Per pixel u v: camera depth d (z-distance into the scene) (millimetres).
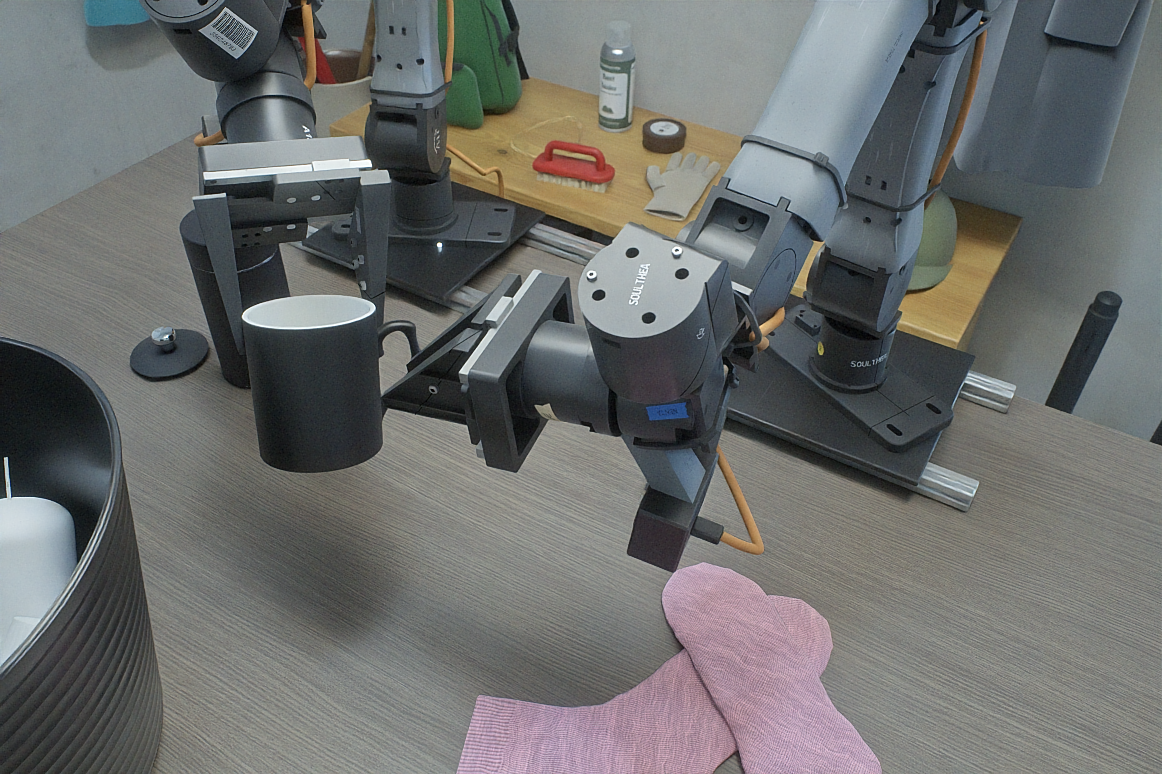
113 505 470
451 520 763
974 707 647
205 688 649
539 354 528
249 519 761
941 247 1526
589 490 790
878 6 515
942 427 809
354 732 627
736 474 806
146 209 1104
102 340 925
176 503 772
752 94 1828
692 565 734
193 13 539
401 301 979
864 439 801
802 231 540
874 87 521
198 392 872
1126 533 763
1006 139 1378
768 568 733
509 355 516
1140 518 775
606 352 457
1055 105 1311
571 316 586
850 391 826
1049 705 649
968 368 872
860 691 655
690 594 701
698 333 452
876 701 650
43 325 941
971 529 764
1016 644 685
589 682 657
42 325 941
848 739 620
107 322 946
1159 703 651
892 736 631
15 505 589
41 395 585
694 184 1707
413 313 964
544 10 1973
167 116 2086
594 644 680
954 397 842
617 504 779
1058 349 1785
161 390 873
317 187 590
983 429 851
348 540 747
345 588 713
